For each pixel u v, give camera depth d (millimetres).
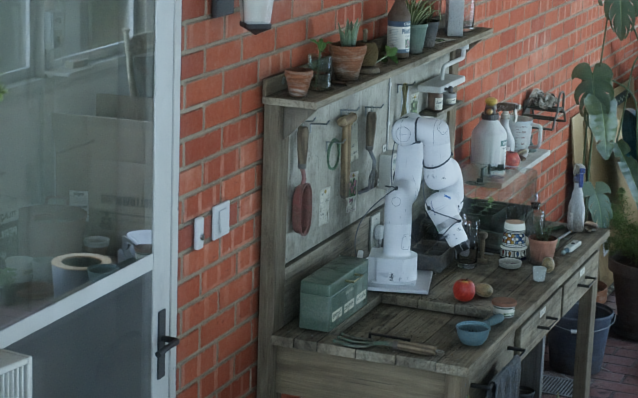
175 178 4096
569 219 5772
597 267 5766
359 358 4533
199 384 4364
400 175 5147
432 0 5715
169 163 4064
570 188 7846
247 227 4523
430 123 4969
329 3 4867
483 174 5628
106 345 3889
